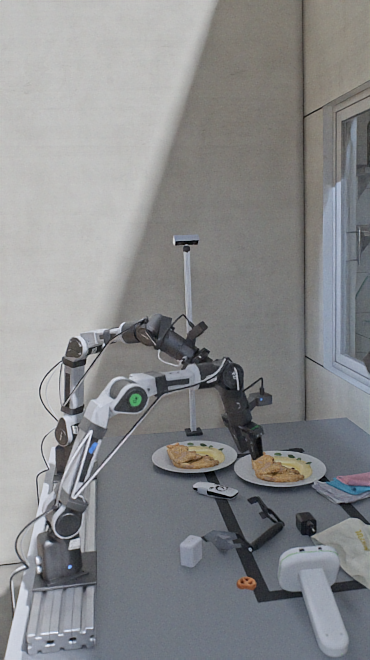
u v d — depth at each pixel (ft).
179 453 6.517
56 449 5.952
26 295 9.091
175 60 8.879
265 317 9.702
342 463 6.370
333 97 8.136
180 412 9.741
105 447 7.119
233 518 5.260
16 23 8.485
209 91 9.020
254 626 3.830
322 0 8.297
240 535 4.697
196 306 9.505
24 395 9.324
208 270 9.444
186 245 7.094
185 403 9.729
